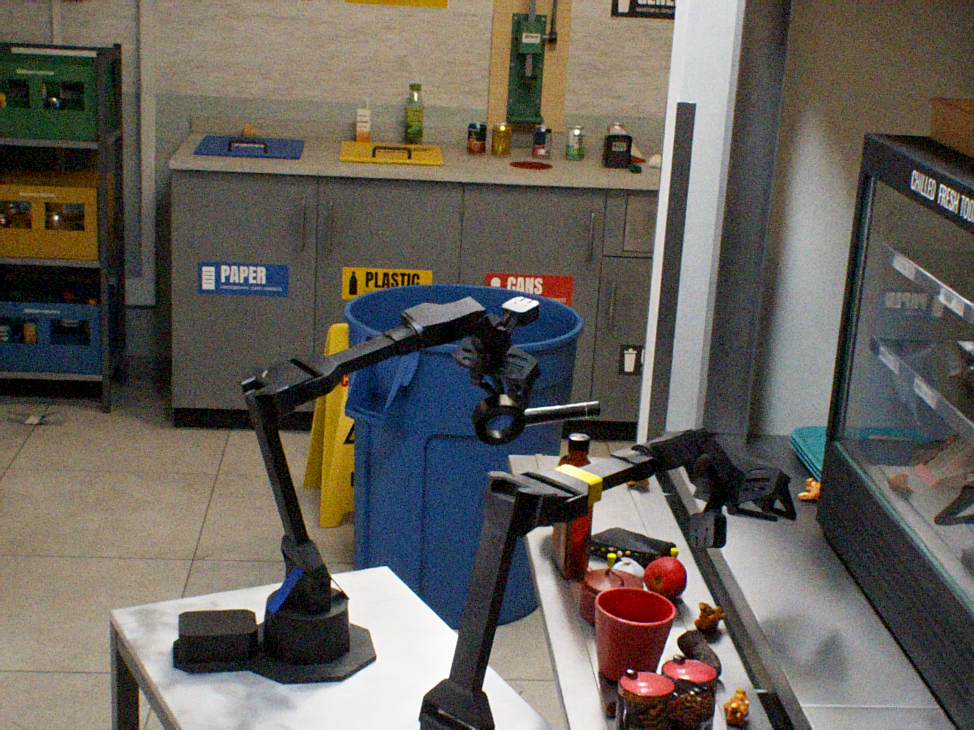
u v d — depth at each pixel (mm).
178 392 5225
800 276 2747
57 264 5261
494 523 1834
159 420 5388
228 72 5511
